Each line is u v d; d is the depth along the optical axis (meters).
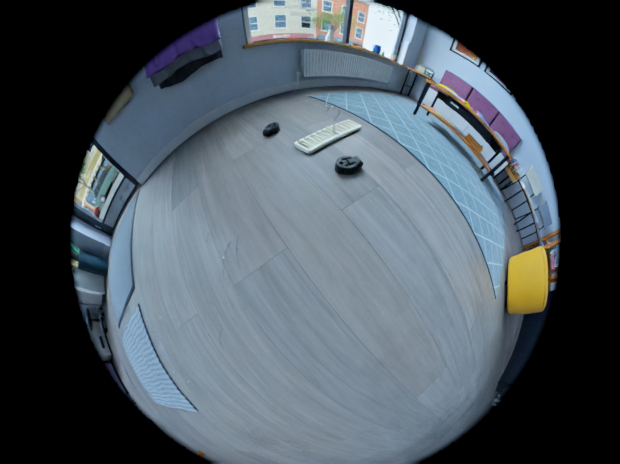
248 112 0.599
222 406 0.164
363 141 0.485
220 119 0.604
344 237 0.357
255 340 0.274
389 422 0.146
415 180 0.433
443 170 0.474
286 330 0.287
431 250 0.351
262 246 0.345
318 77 0.702
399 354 0.261
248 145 0.469
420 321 0.288
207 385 0.193
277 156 0.441
